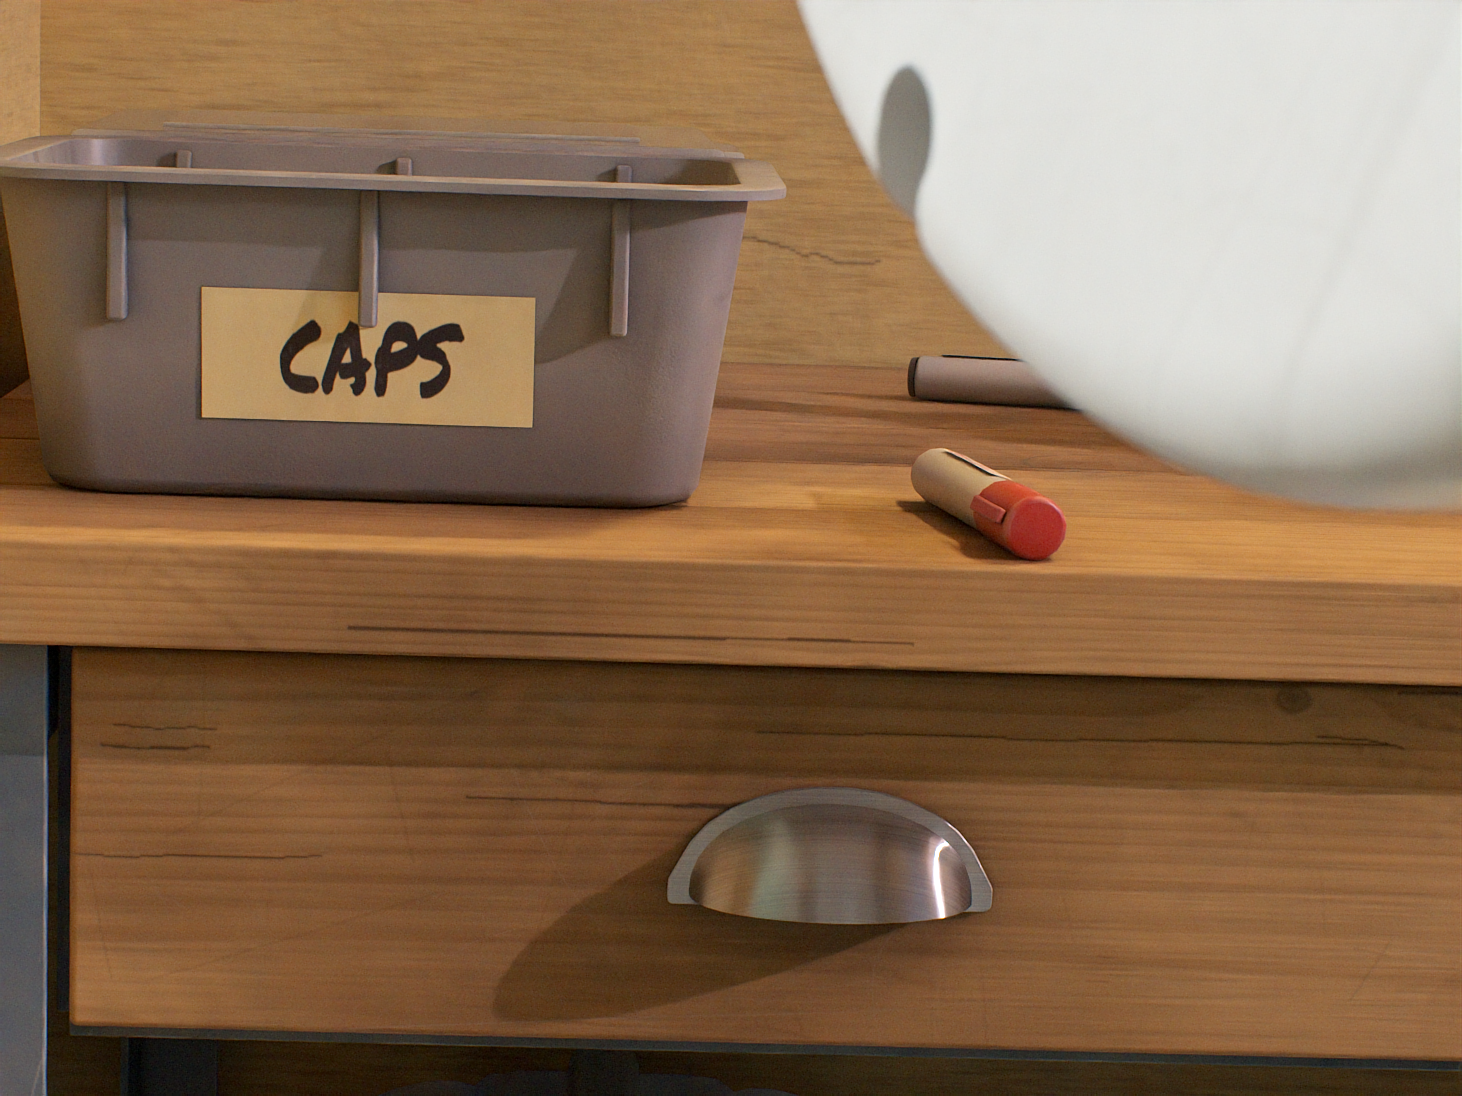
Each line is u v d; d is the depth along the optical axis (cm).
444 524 115.0
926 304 165.7
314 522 114.5
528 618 110.5
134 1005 115.1
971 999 115.8
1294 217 18.5
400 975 115.2
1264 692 114.4
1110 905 115.4
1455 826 115.3
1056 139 20.8
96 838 114.1
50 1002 170.0
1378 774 115.0
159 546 109.8
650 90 163.7
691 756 114.2
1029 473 131.6
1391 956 116.0
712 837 114.5
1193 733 114.6
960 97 21.9
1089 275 20.5
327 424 118.0
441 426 118.1
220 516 115.0
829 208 164.8
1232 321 19.1
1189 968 115.9
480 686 113.7
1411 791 115.1
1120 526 119.7
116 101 163.1
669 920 115.1
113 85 163.0
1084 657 111.2
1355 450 18.4
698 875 113.9
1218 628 111.1
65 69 162.8
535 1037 117.9
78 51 162.7
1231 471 19.8
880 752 114.4
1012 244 21.4
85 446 118.1
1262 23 18.7
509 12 163.0
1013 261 21.4
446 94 163.5
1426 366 17.5
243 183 114.3
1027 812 114.9
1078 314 20.6
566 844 114.6
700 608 110.6
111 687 113.4
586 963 115.3
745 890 112.7
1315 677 111.5
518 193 114.6
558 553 110.3
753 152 164.3
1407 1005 116.3
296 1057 170.8
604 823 114.5
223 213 115.8
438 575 110.2
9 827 114.0
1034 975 115.7
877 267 165.4
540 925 115.0
